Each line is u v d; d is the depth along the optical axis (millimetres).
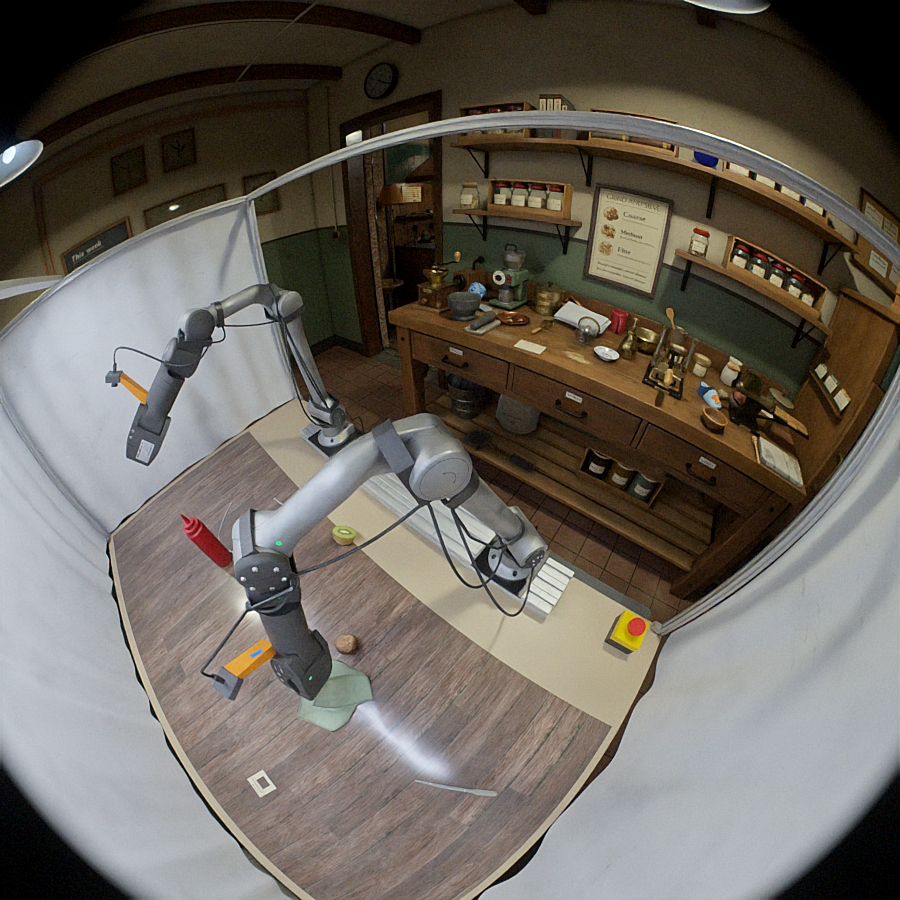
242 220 691
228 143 1179
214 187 1341
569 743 417
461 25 587
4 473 200
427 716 474
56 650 178
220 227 649
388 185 2348
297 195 1925
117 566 604
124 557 633
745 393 783
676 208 851
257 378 1045
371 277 2446
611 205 1020
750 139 402
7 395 230
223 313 490
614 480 1457
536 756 405
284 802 296
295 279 2389
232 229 684
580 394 1076
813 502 230
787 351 825
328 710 452
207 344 478
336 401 853
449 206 1510
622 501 1458
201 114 832
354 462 284
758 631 260
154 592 580
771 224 590
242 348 936
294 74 861
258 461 955
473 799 345
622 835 159
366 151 370
